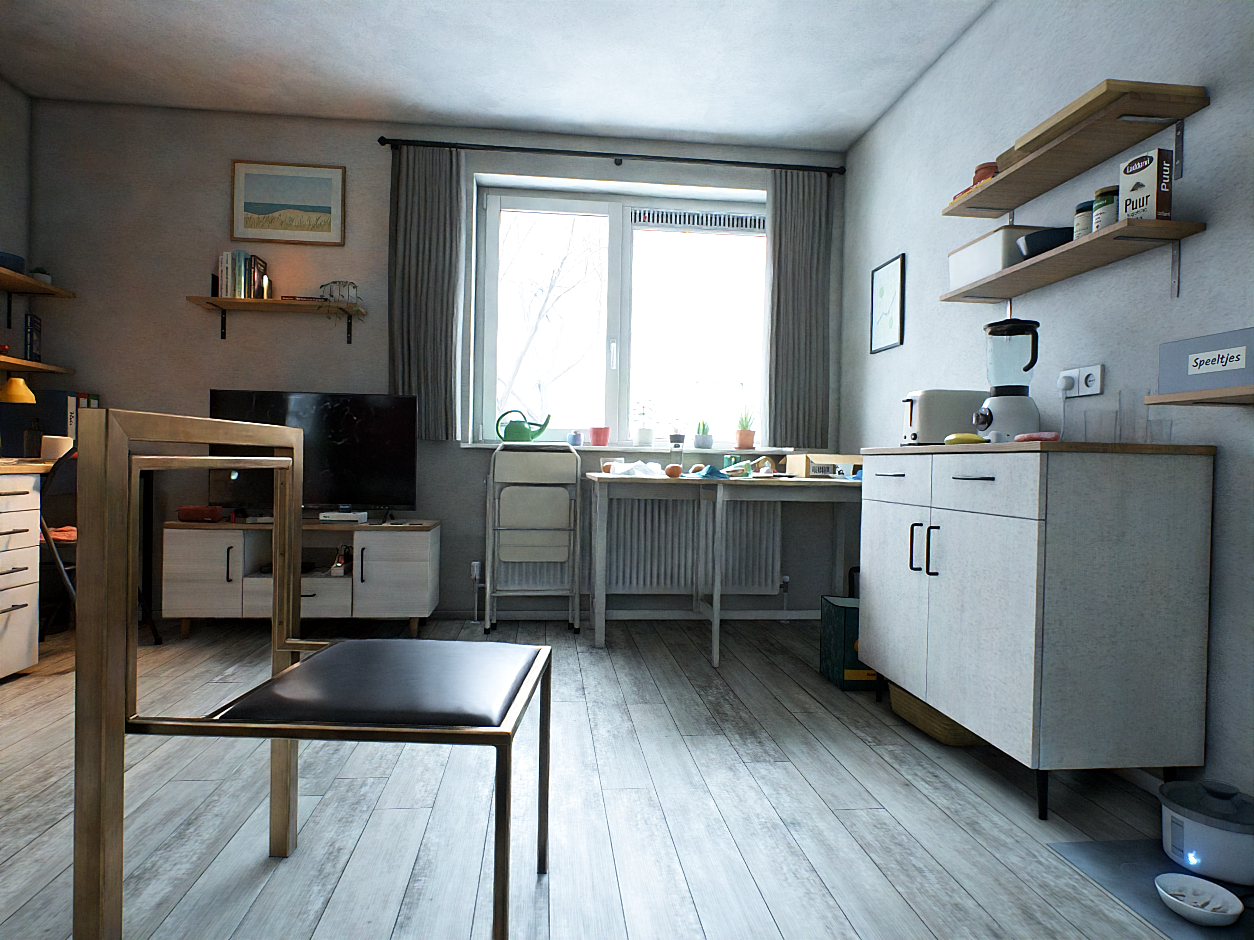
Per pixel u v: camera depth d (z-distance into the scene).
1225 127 1.651
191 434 1.100
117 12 2.693
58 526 3.403
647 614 3.168
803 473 3.265
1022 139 1.963
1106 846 1.540
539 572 3.513
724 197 3.833
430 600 3.240
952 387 2.737
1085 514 1.619
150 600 3.394
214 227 3.455
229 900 1.296
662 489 3.147
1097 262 1.972
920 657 2.096
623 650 3.077
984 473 1.808
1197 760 1.657
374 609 3.153
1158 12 1.840
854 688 2.578
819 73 3.012
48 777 1.770
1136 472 1.631
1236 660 1.601
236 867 1.401
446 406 3.501
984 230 2.556
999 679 1.734
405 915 1.264
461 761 1.913
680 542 3.589
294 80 3.155
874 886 1.381
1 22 2.772
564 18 2.674
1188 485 1.644
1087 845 1.543
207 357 3.460
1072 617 1.620
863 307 3.519
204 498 3.468
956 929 1.257
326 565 3.531
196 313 3.452
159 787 1.729
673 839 1.538
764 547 3.623
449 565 3.592
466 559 3.600
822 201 3.673
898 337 3.131
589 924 1.250
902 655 2.200
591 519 3.542
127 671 0.974
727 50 2.859
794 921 1.270
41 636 3.016
